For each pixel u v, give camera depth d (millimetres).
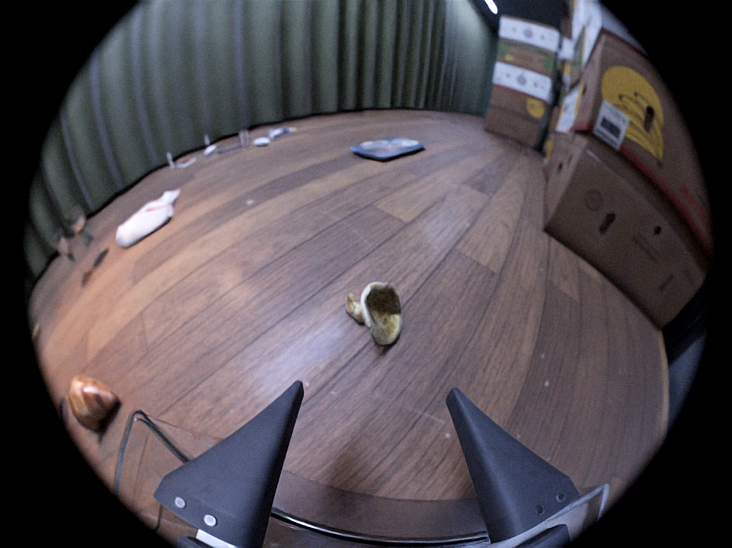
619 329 178
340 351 188
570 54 513
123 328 152
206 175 510
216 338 181
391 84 1600
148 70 289
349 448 125
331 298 230
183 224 324
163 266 243
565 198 288
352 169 492
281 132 806
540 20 901
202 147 873
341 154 580
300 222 327
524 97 1051
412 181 457
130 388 104
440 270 267
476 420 72
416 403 154
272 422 65
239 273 247
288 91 1026
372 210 359
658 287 141
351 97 1341
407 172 496
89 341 107
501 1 924
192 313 196
